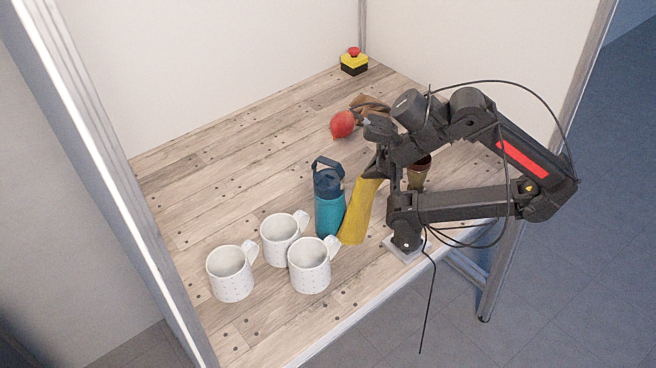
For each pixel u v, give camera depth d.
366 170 0.948
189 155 1.352
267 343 0.924
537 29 1.145
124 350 1.822
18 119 1.175
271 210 1.182
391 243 1.071
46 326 1.567
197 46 1.301
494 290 1.676
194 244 1.113
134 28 1.168
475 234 2.156
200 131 1.433
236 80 1.443
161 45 1.235
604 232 2.130
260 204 1.198
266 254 1.041
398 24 1.515
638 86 2.947
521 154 0.826
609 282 1.942
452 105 0.802
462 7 1.289
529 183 0.916
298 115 1.470
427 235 1.101
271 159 1.323
